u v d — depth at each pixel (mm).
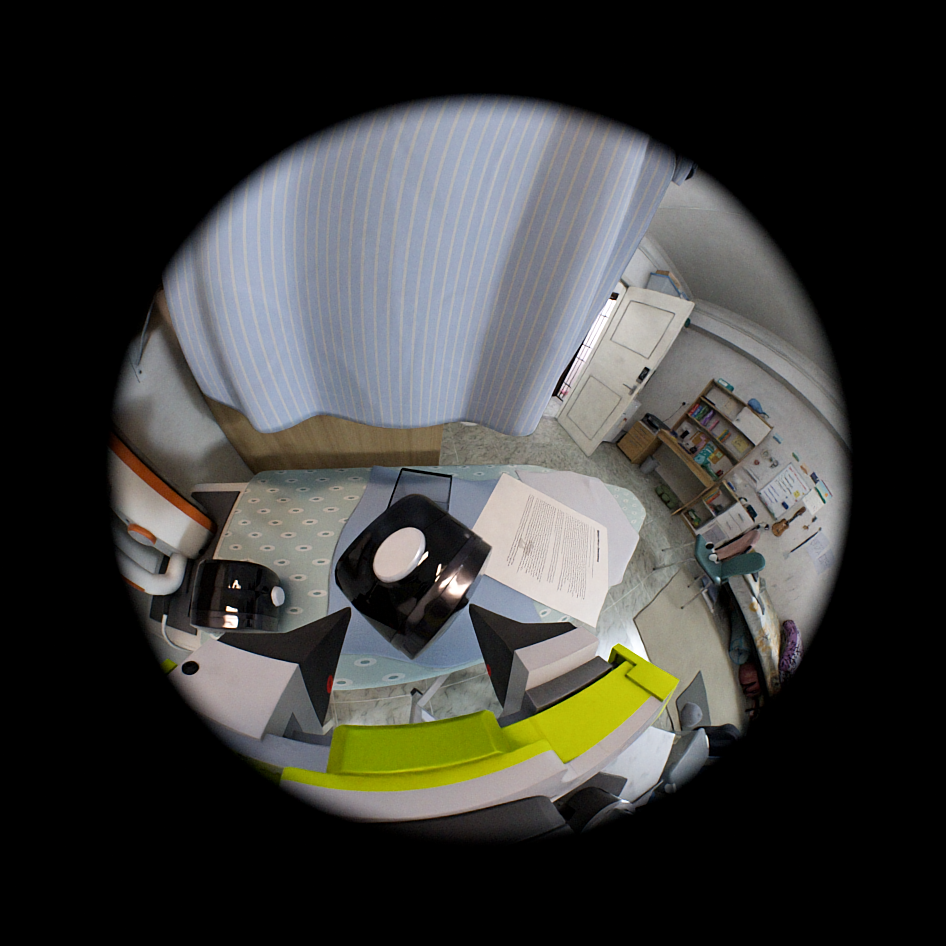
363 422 197
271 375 115
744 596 813
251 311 72
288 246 62
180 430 146
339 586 83
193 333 55
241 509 194
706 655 755
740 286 570
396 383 168
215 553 145
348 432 401
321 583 185
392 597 77
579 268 109
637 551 1443
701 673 644
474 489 359
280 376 124
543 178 63
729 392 1379
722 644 802
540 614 231
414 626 72
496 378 202
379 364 150
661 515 1936
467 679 657
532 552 296
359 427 402
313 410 176
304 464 422
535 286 130
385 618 74
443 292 123
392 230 75
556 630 70
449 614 77
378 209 62
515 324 158
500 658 64
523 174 61
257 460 354
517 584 253
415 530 92
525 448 2060
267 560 172
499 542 295
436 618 75
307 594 170
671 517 1976
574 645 57
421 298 119
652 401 2579
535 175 62
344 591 82
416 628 72
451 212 76
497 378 201
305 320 112
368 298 107
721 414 1515
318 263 81
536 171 59
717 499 1696
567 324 145
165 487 80
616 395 1851
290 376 134
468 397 224
